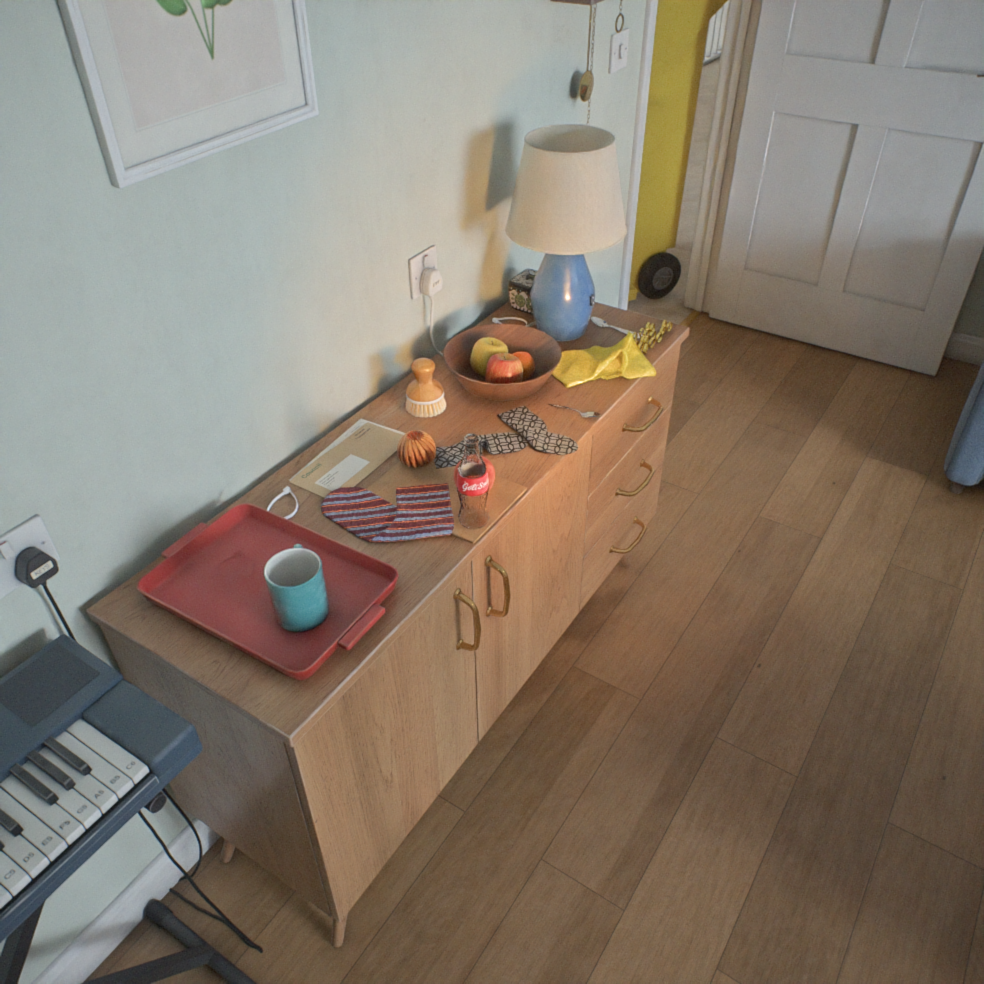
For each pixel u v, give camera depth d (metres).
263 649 1.234
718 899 1.712
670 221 3.521
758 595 2.345
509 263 2.050
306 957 1.639
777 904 1.704
